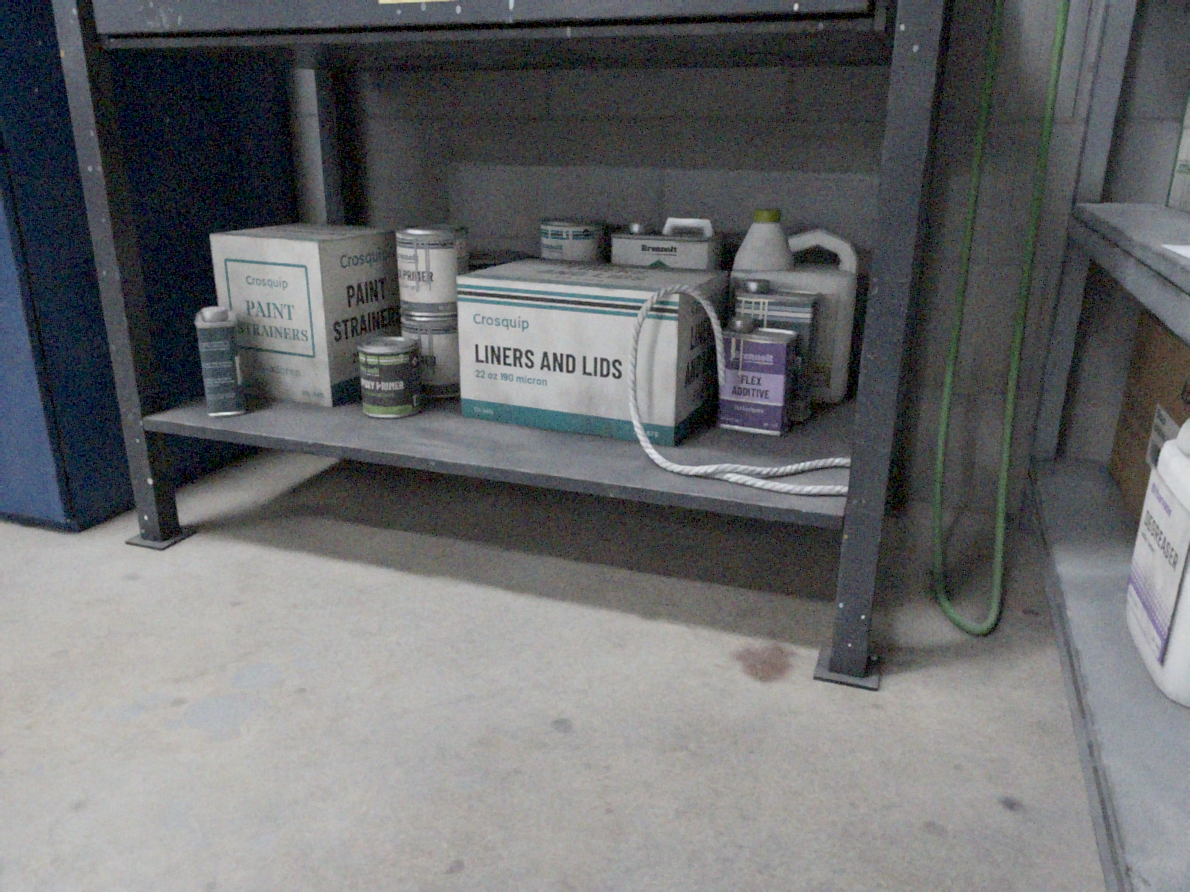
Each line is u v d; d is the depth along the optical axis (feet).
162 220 4.886
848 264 4.491
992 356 4.764
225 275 4.486
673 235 4.801
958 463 4.987
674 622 3.849
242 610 3.909
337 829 2.697
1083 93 4.283
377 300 4.656
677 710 3.266
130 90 4.600
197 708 3.242
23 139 4.101
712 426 4.235
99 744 3.056
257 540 4.570
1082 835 2.703
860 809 2.797
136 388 4.245
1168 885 2.013
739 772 2.953
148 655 3.571
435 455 3.824
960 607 3.994
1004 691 3.396
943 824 2.740
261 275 4.393
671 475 3.629
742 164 4.898
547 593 4.078
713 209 5.021
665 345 3.827
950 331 4.797
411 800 2.816
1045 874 2.559
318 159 5.757
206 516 4.845
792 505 3.350
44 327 4.309
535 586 4.140
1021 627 3.838
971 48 4.381
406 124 5.484
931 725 3.197
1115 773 2.364
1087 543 3.691
